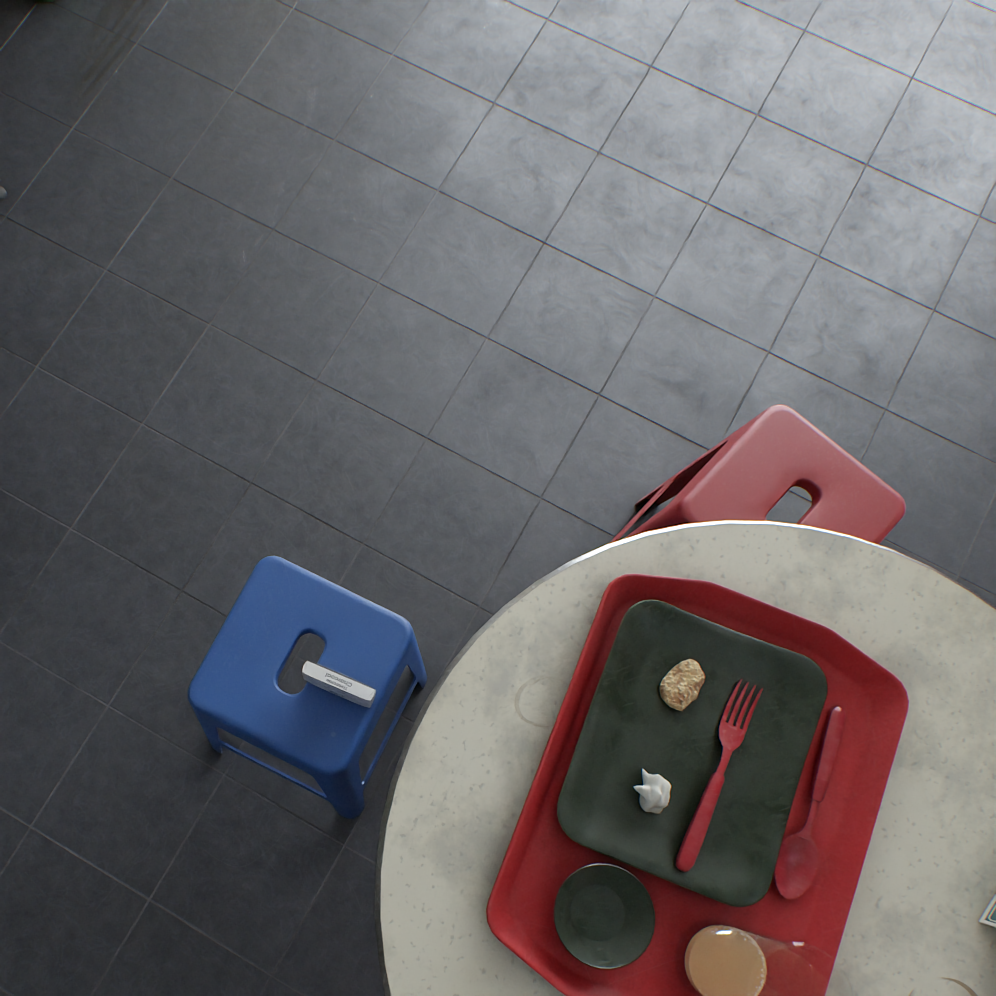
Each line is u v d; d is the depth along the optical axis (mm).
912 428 1462
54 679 1381
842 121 1591
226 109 1605
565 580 633
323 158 1581
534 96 1607
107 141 1592
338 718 911
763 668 600
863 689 608
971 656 619
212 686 919
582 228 1547
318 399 1480
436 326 1508
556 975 560
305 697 917
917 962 576
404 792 601
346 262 1536
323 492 1445
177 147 1588
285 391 1484
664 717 598
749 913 578
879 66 1616
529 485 1445
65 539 1430
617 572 634
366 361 1495
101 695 1375
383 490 1445
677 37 1632
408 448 1460
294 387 1485
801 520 959
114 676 1381
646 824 583
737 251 1536
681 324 1506
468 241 1543
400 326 1508
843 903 565
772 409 982
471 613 1399
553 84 1612
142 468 1456
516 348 1498
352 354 1498
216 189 1569
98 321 1514
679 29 1636
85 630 1397
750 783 588
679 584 611
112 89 1616
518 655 621
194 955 1291
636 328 1506
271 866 1318
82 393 1485
